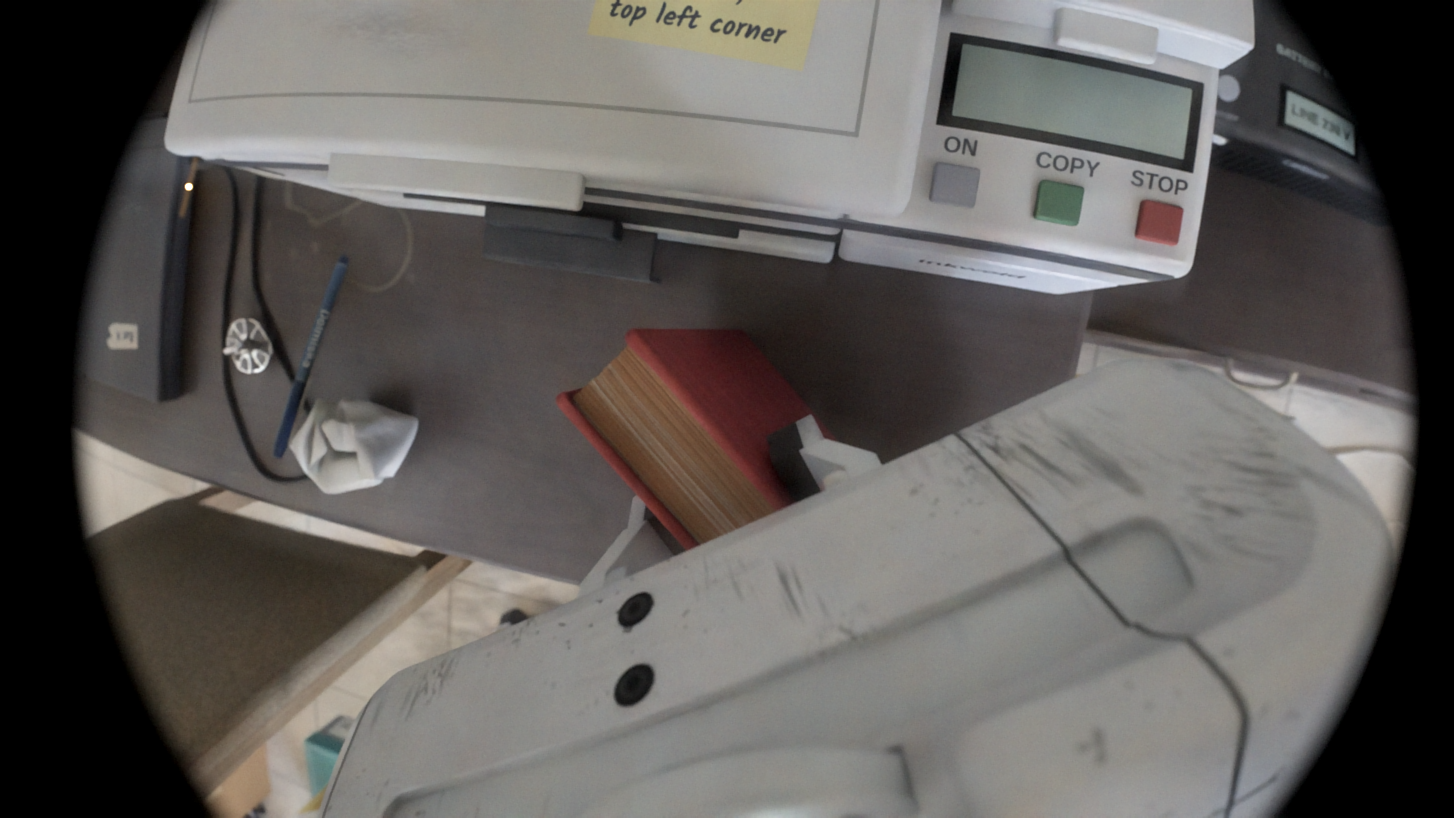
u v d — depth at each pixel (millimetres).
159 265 377
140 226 376
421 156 205
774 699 88
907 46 176
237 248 392
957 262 263
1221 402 84
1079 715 54
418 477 393
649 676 99
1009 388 335
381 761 111
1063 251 200
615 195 228
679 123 189
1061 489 91
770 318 348
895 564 95
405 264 374
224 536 575
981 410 339
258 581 511
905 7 175
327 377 394
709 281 350
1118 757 50
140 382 393
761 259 344
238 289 396
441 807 97
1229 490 74
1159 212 189
